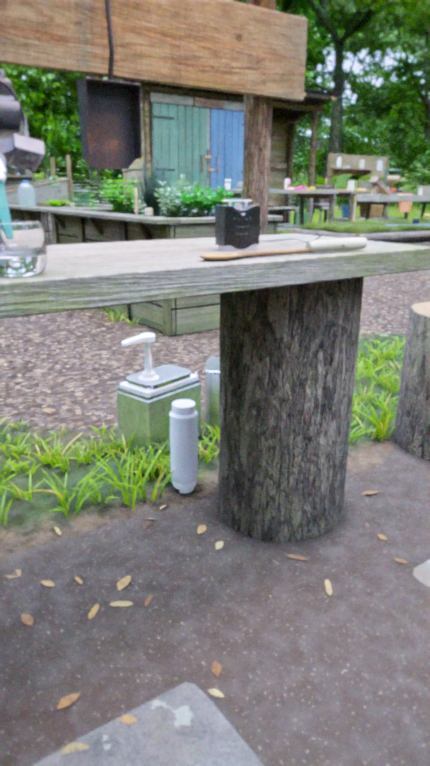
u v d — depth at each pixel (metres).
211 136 8.662
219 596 1.108
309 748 0.809
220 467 1.340
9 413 1.996
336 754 0.801
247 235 1.059
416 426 1.683
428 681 0.921
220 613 1.064
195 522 1.353
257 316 1.130
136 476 1.454
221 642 0.996
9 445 1.681
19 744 0.810
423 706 0.877
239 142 8.978
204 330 3.162
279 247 1.132
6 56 0.984
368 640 1.004
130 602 1.085
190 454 1.440
